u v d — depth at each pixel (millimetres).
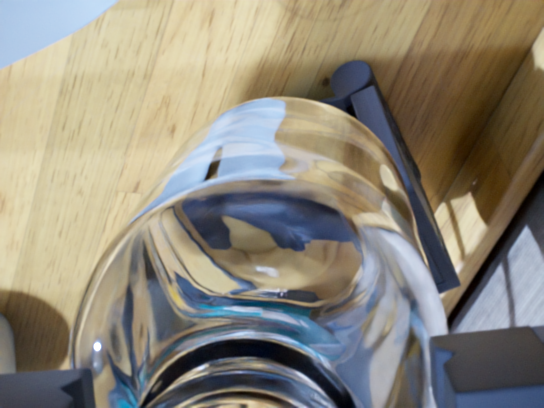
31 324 634
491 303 604
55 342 649
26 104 520
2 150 537
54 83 514
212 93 535
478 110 576
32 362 659
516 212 590
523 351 97
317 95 549
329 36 523
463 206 596
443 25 531
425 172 602
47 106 523
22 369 662
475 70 556
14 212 568
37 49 437
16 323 631
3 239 581
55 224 580
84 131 538
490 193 571
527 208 581
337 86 528
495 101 574
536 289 566
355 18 519
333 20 517
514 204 565
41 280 609
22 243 585
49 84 514
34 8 438
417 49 539
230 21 507
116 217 584
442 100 566
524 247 580
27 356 654
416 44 537
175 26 503
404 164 482
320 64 535
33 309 625
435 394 103
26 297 616
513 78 564
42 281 609
